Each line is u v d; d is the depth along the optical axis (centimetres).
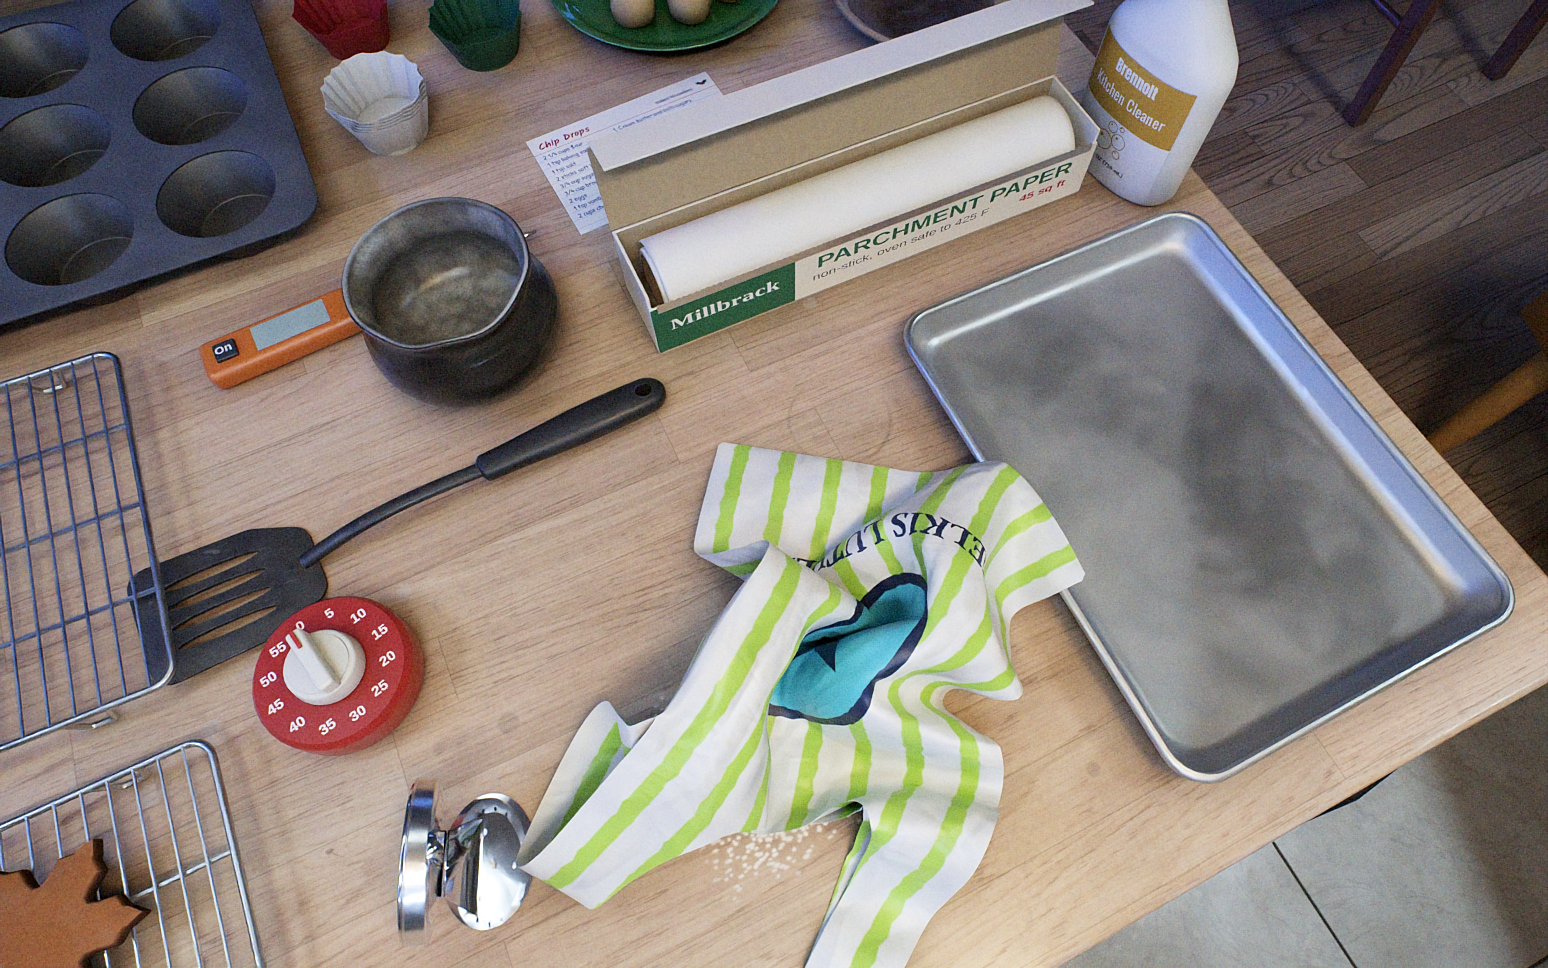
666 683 50.1
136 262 57.4
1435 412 163.2
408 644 48.4
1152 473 55.6
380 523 53.8
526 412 57.0
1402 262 177.3
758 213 56.1
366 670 47.5
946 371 58.5
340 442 56.0
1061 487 55.2
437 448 55.9
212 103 66.6
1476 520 54.7
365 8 71.1
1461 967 126.1
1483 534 54.3
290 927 44.8
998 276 61.8
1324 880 130.4
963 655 43.8
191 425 56.4
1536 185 185.9
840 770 48.0
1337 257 177.7
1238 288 59.9
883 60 53.1
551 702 49.6
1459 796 135.5
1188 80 54.9
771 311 60.4
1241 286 59.7
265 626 50.5
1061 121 60.0
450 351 50.3
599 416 55.1
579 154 65.9
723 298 56.7
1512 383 133.2
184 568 51.6
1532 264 177.4
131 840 46.4
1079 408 57.5
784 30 71.7
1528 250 178.9
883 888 45.3
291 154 61.3
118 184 60.0
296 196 59.8
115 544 53.1
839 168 58.5
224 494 54.5
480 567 52.7
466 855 46.2
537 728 49.0
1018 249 62.8
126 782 47.2
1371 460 55.2
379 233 52.6
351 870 45.9
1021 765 48.4
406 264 56.3
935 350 59.1
